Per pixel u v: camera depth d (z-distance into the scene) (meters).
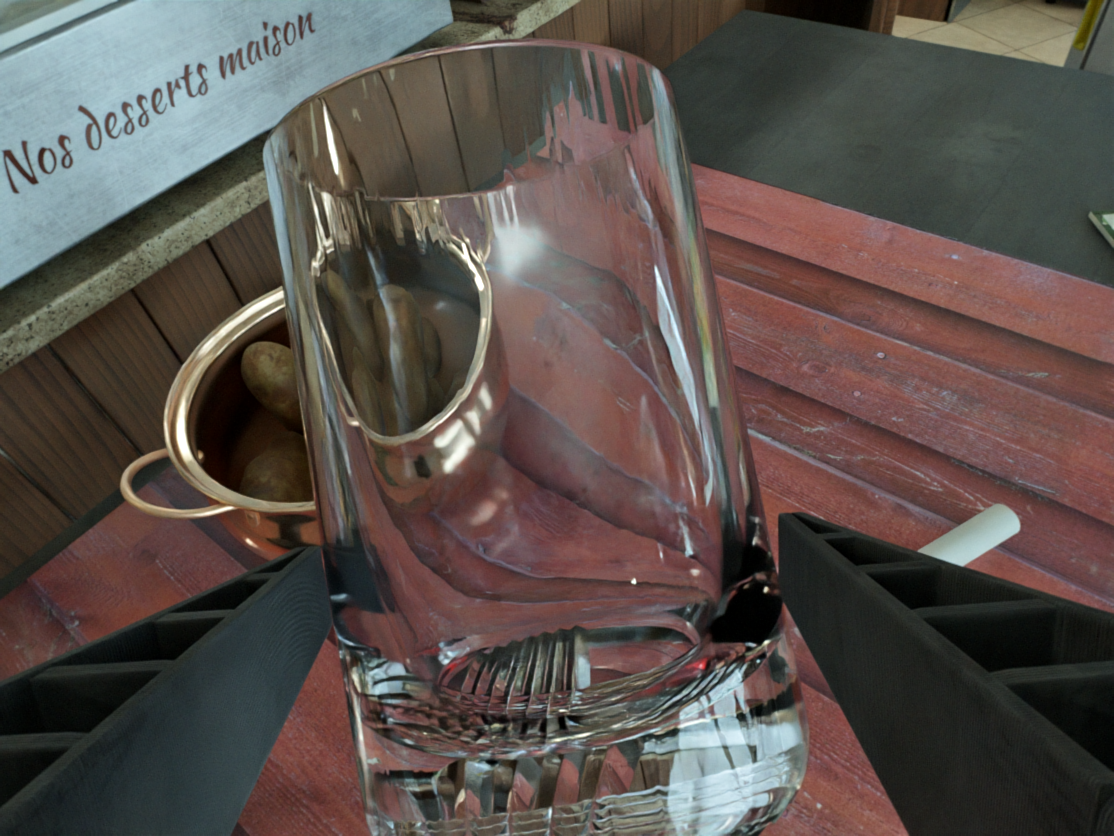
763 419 0.610
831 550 0.102
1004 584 0.085
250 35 0.705
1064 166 0.796
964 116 0.881
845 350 0.650
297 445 0.581
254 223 0.805
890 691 0.082
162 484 0.634
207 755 0.083
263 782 0.463
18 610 0.566
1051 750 0.054
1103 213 0.726
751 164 0.861
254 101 0.736
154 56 0.646
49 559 0.598
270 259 0.840
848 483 0.561
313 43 0.761
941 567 0.093
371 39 0.813
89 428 0.750
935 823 0.073
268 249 0.833
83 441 0.751
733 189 0.827
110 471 0.788
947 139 0.853
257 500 0.464
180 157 0.700
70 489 0.760
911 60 0.985
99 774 0.064
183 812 0.077
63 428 0.729
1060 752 0.053
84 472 0.765
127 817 0.068
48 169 0.616
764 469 0.577
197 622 0.095
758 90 0.974
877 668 0.085
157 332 0.767
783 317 0.685
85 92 0.614
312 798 0.454
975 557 0.498
